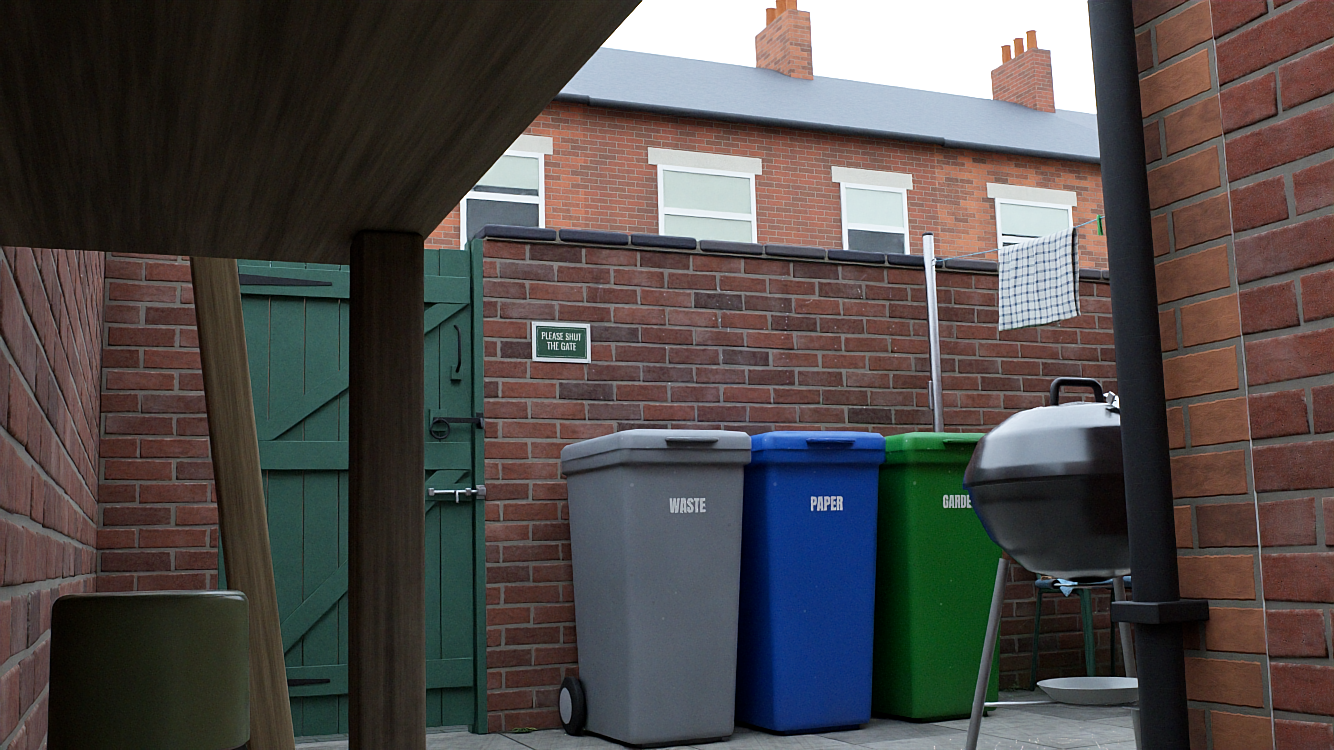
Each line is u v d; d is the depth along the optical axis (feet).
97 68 1.255
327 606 14.519
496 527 15.396
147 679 1.316
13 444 4.236
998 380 18.517
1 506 3.850
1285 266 5.797
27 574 4.805
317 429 14.804
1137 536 6.229
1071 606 18.492
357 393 1.877
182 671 1.334
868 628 14.594
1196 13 6.327
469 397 15.549
